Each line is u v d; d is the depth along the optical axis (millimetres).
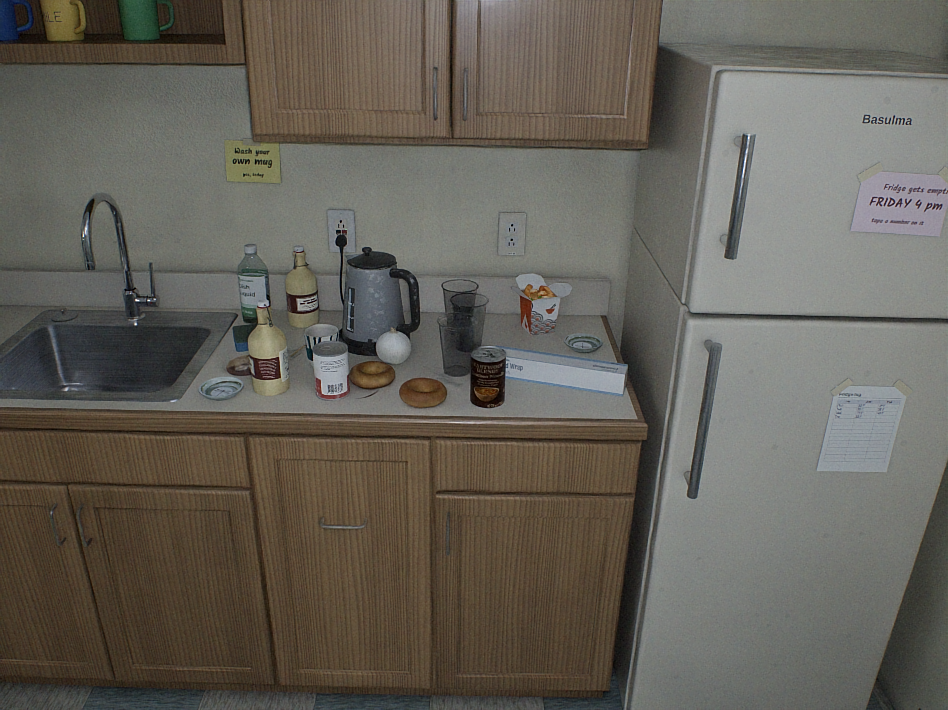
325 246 2175
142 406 1725
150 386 2172
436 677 2040
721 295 1527
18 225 2150
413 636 1974
